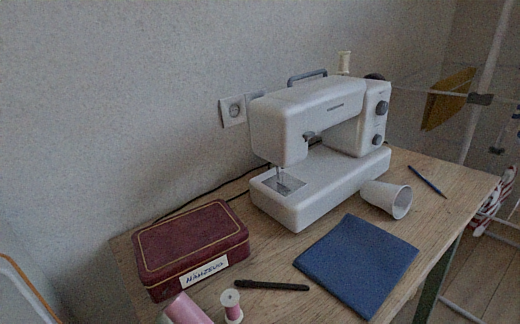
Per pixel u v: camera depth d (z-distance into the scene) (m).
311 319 0.419
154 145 0.632
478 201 0.629
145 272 0.441
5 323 0.337
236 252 0.510
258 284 0.472
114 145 0.577
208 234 0.508
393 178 0.742
